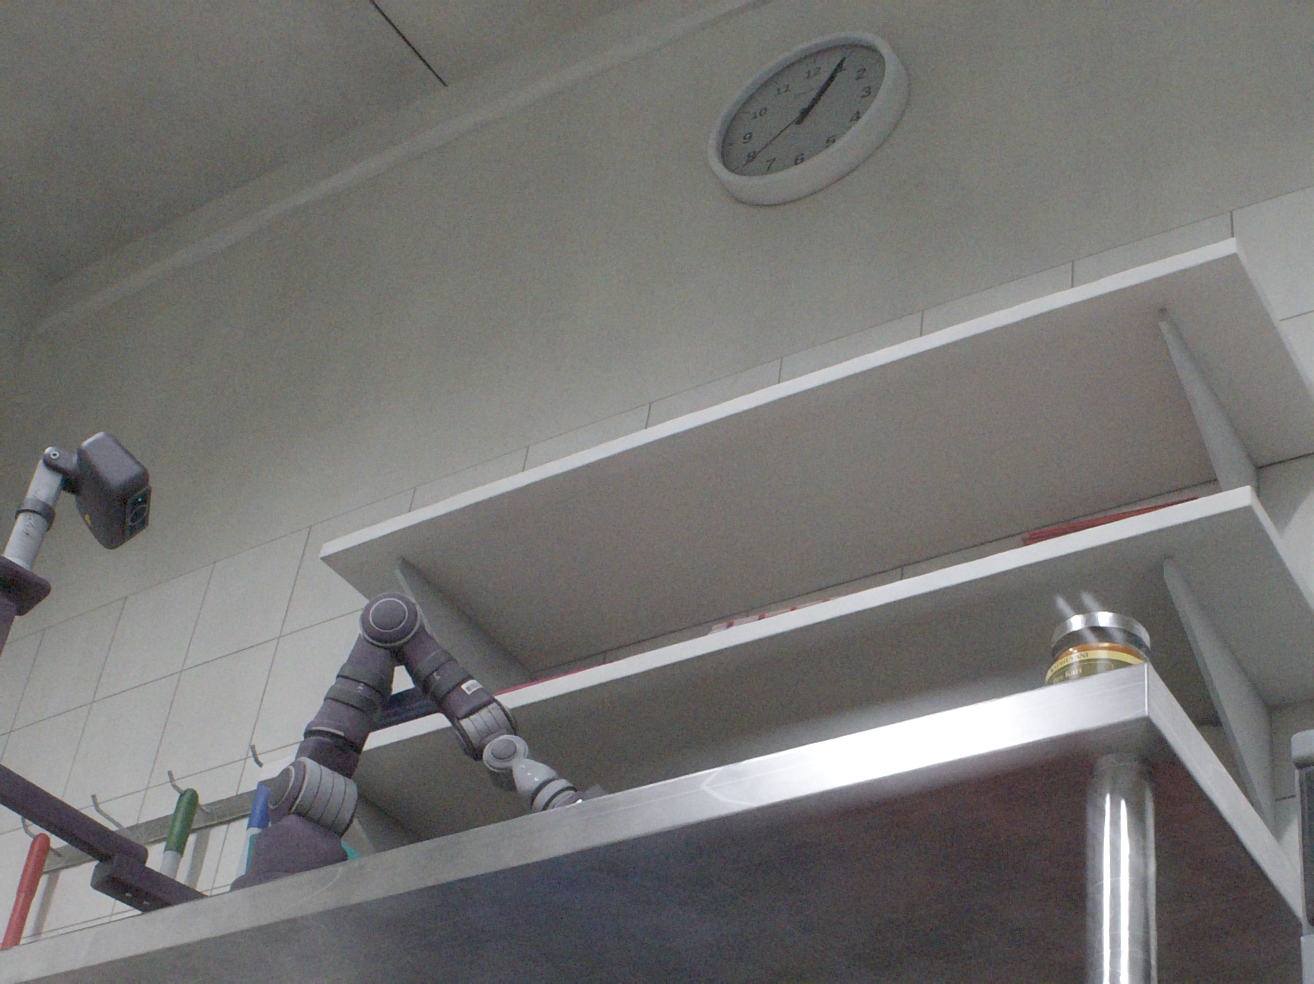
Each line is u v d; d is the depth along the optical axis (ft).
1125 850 3.600
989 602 5.711
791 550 7.110
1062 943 4.373
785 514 6.939
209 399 10.269
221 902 4.552
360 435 9.335
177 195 11.564
